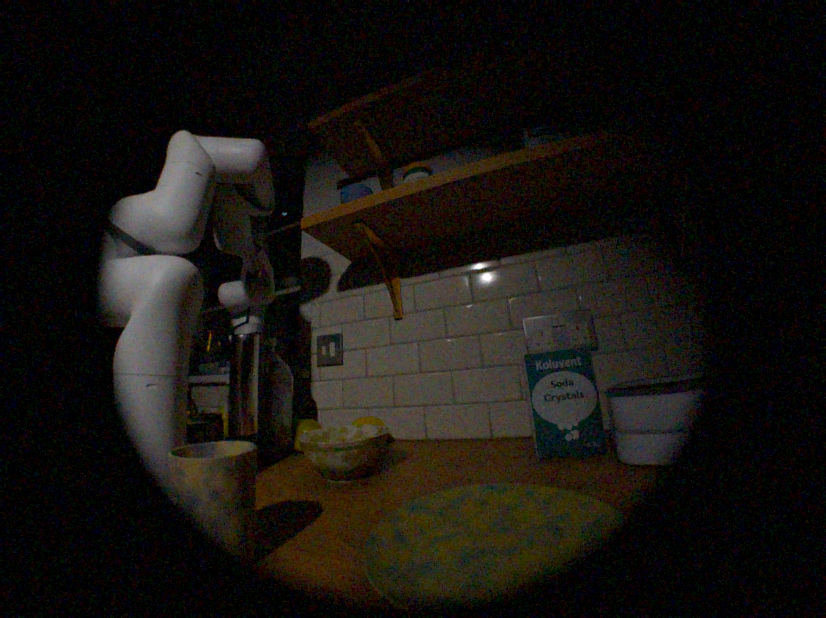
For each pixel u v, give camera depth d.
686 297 0.494
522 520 0.233
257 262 0.652
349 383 0.729
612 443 0.421
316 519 0.277
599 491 0.268
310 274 0.868
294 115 1.116
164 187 0.333
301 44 1.247
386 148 0.764
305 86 1.148
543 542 0.191
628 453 0.317
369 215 0.565
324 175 0.949
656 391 0.299
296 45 1.256
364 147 0.752
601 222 0.591
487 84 0.586
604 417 0.510
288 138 1.166
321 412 0.740
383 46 1.023
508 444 0.521
